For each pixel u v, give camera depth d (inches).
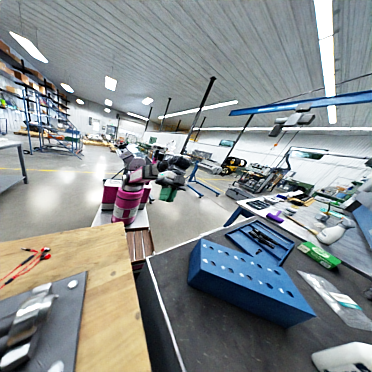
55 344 7.33
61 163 109.60
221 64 121.83
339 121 178.44
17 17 123.17
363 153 205.01
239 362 8.54
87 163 126.92
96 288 10.67
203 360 8.28
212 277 11.30
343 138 223.83
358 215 54.86
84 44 140.63
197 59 122.72
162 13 86.68
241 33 87.70
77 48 151.34
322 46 77.20
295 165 275.21
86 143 236.45
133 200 37.40
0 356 6.61
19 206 50.38
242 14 76.20
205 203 96.76
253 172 164.86
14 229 40.40
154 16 89.63
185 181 13.44
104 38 123.78
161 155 229.77
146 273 14.07
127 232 40.45
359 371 7.65
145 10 87.45
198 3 75.73
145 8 85.57
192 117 349.40
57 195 63.29
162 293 11.41
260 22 78.20
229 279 10.98
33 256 11.85
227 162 247.32
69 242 14.13
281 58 99.71
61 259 12.23
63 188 70.95
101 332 8.43
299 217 40.32
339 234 25.80
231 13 76.87
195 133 590.76
